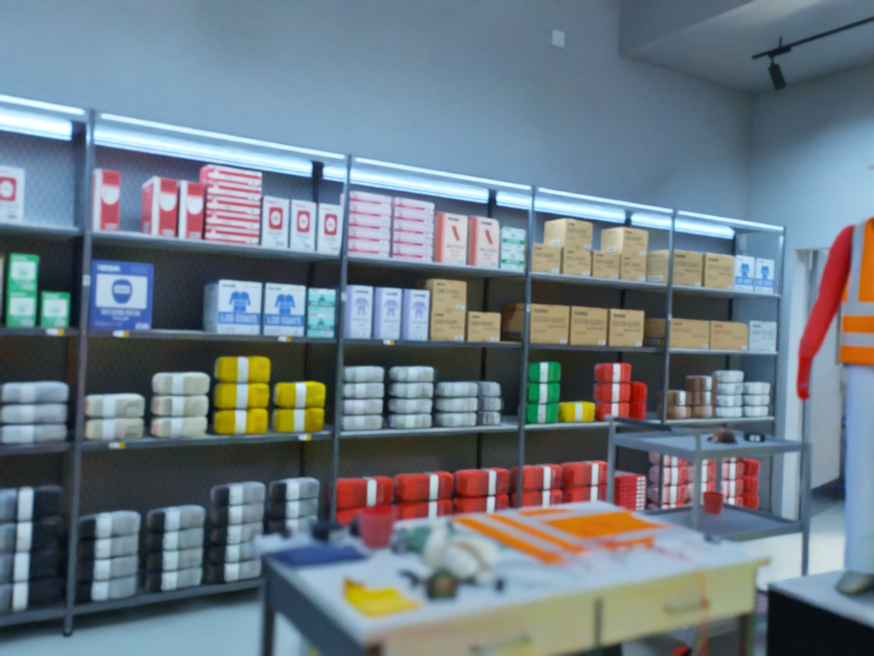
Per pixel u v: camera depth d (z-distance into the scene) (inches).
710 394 215.71
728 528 139.73
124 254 151.00
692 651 126.96
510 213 199.15
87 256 130.65
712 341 214.19
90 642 128.89
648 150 224.20
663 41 206.37
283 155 154.77
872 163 215.00
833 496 260.78
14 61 140.81
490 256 174.28
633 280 197.89
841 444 277.30
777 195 239.15
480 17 192.66
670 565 81.88
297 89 168.39
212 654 125.84
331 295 154.31
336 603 66.37
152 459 153.72
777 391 228.37
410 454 185.58
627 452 223.15
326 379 173.70
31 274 127.22
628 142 220.01
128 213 150.09
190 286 156.58
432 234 166.17
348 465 177.12
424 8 184.31
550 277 182.88
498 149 196.62
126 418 136.02
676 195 230.75
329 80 172.21
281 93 166.55
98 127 139.23
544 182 204.67
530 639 69.32
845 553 122.85
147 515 154.59
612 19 215.45
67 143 145.45
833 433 258.50
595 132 213.46
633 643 137.90
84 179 147.06
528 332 179.88
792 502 236.52
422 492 167.94
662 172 227.42
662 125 226.84
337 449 155.38
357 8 175.30
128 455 152.40
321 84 171.25
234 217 143.89
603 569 79.29
